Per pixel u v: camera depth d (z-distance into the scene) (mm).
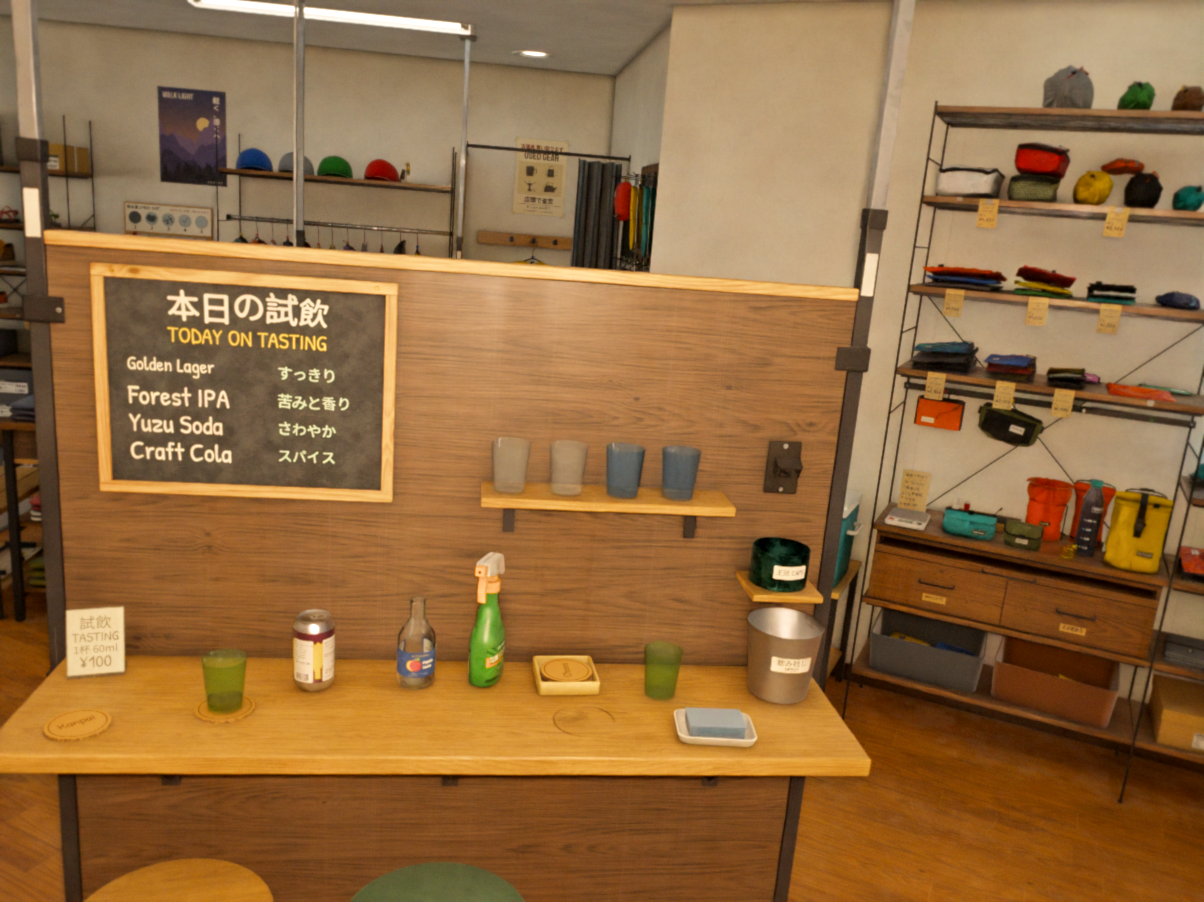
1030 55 3210
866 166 3495
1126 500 3075
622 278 1605
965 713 3676
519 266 1580
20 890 2388
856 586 3774
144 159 5455
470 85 5559
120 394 1553
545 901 1887
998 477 3494
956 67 3311
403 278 1568
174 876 1578
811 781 3137
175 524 1623
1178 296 3004
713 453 1702
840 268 3599
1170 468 3254
